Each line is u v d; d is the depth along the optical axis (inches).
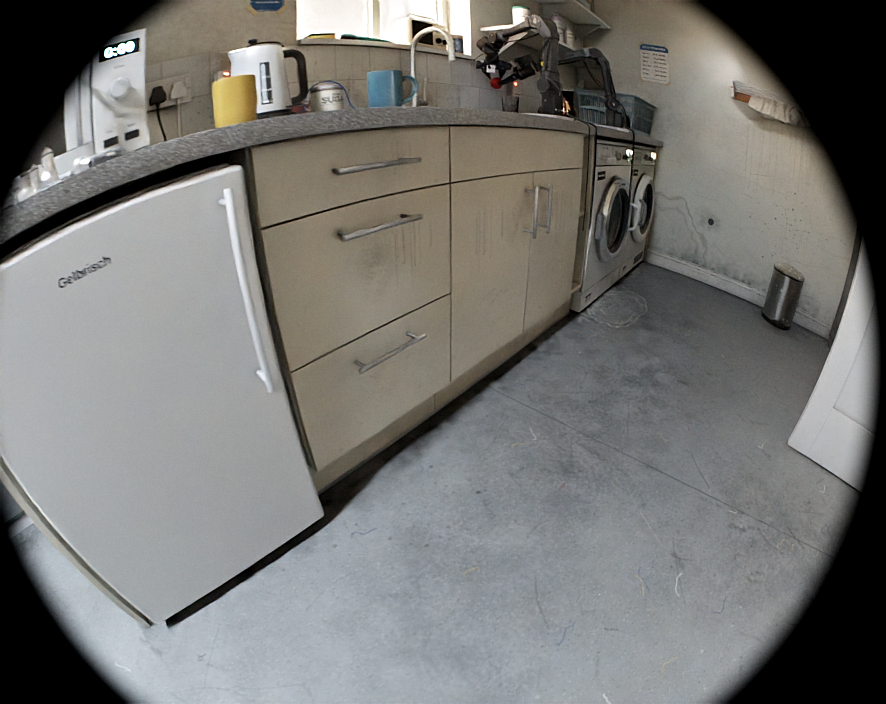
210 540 27.49
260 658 25.51
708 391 53.68
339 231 28.93
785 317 69.21
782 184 62.79
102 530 19.46
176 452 23.23
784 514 32.35
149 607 23.70
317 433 34.98
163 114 30.12
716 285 89.79
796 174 58.19
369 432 40.31
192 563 26.56
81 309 15.58
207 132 17.32
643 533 35.19
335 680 24.63
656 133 82.72
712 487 38.50
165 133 31.46
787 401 49.57
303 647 27.02
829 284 62.13
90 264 15.22
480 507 40.12
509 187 42.50
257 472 29.32
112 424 18.96
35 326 13.42
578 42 79.97
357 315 33.57
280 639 27.41
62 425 16.09
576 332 69.25
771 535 30.64
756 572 27.53
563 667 24.83
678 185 85.75
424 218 34.94
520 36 55.60
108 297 16.74
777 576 26.06
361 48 43.44
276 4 31.79
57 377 15.29
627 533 35.54
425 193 33.80
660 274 95.10
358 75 45.50
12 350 12.44
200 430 24.30
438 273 39.19
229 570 29.96
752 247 77.22
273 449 29.85
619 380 57.19
